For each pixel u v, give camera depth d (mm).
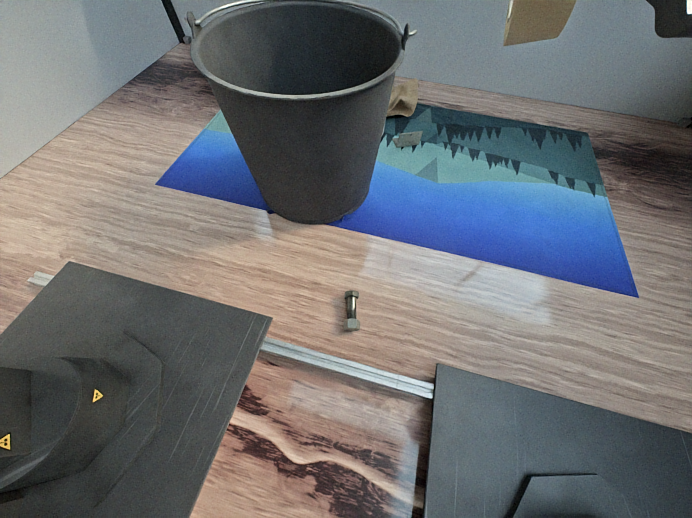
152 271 476
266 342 403
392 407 379
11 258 481
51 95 625
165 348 386
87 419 286
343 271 487
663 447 342
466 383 374
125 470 311
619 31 638
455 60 770
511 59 735
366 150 419
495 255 513
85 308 412
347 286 472
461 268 497
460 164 642
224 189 579
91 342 378
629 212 581
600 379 406
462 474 322
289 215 524
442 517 302
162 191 572
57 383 287
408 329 436
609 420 356
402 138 642
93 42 679
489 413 356
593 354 425
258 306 449
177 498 304
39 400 279
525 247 525
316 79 532
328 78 528
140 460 320
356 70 493
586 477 317
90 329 396
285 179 422
